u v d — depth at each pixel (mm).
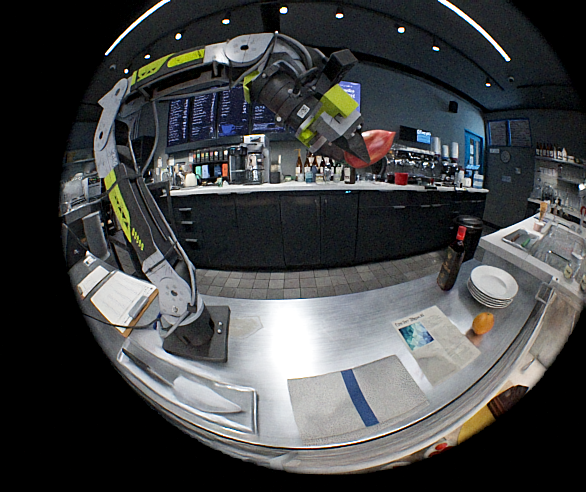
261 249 1572
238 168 1757
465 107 2493
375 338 245
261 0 608
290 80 188
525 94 1005
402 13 792
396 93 2195
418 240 1928
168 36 471
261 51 150
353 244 1749
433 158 1987
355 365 189
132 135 1334
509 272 309
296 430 62
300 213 1569
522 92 1025
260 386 131
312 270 1771
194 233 1390
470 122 2591
